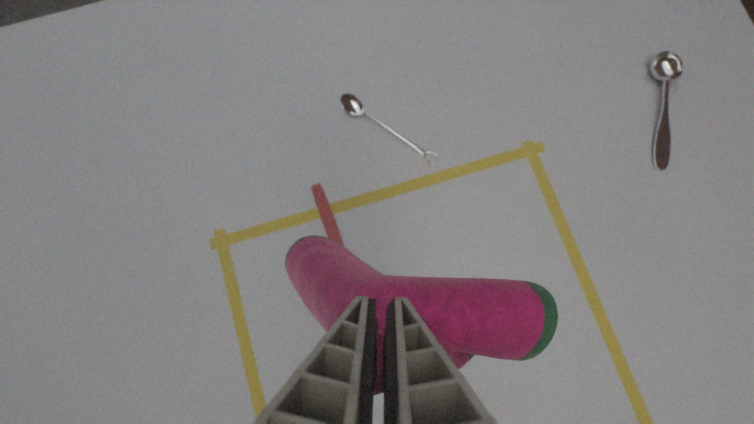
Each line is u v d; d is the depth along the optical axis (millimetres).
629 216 485
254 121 518
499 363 454
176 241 488
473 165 501
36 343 466
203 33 546
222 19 549
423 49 535
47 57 542
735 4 541
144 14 553
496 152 504
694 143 503
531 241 481
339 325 81
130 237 490
